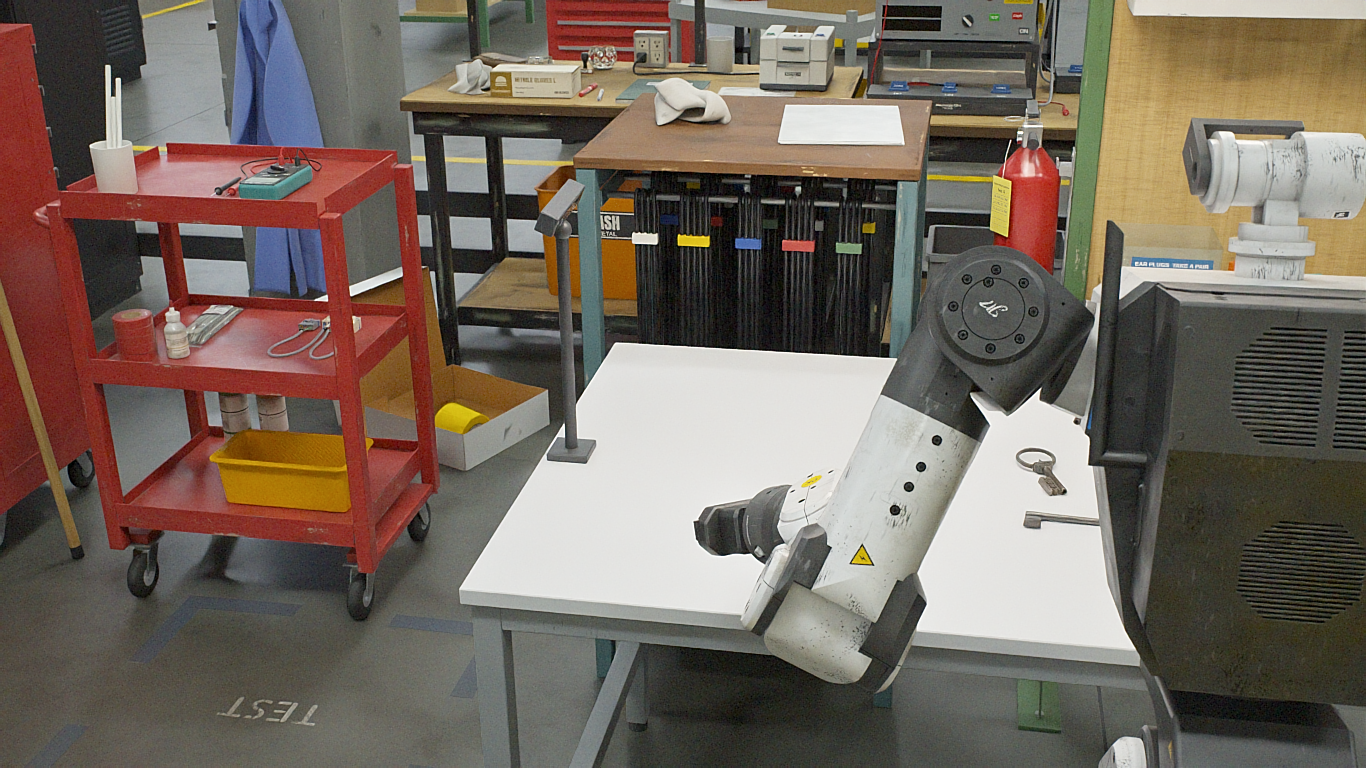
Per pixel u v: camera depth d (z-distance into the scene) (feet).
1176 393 3.158
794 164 8.063
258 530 10.177
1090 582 5.765
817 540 3.740
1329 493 3.154
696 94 9.019
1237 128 3.747
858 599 3.700
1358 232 8.143
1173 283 3.468
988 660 5.491
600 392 7.607
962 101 12.396
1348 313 3.069
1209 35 7.902
